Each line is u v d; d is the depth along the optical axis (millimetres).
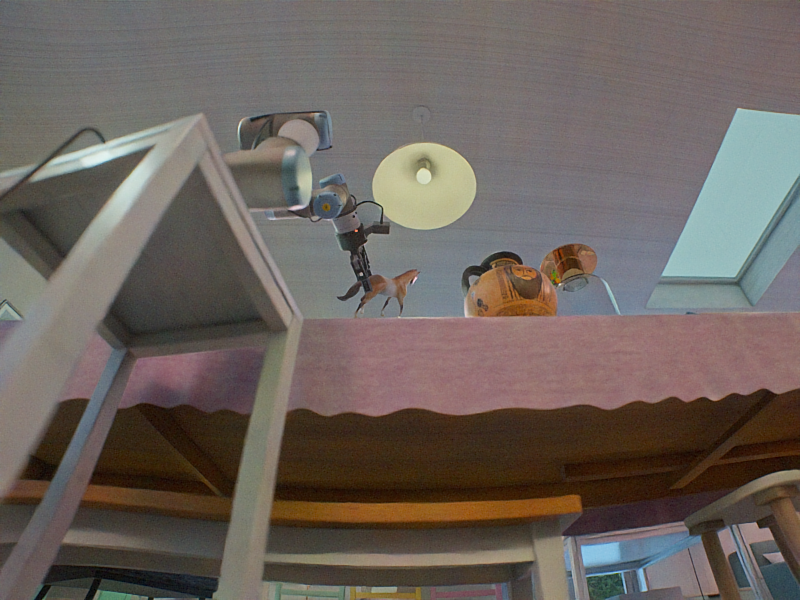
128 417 988
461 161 1768
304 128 731
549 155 2476
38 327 207
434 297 3359
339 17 1880
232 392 648
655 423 1053
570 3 1830
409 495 1312
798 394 996
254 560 381
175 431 984
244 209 465
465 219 2823
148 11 1774
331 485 1298
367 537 604
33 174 309
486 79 2139
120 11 1764
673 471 1342
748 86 2083
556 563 566
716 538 752
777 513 616
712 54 1968
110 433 1064
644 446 1162
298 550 587
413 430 1018
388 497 1307
